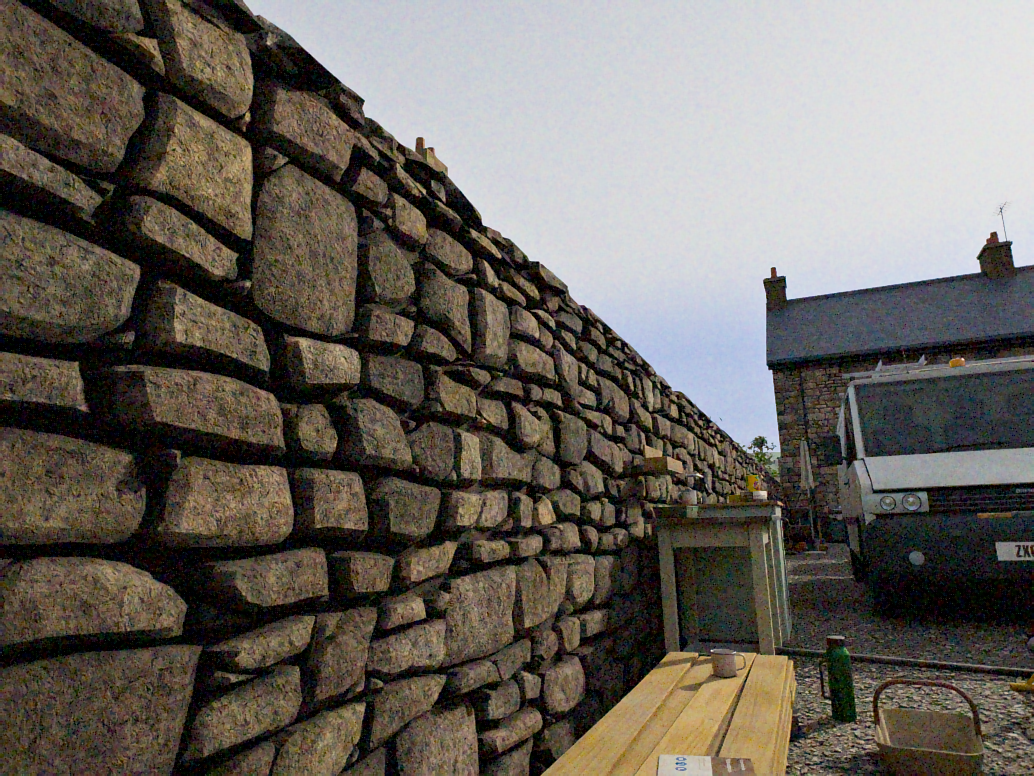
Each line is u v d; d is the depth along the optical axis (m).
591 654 2.567
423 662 1.532
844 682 2.566
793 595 6.651
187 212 1.081
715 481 6.354
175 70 1.072
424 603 1.614
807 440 20.488
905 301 22.754
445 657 1.658
